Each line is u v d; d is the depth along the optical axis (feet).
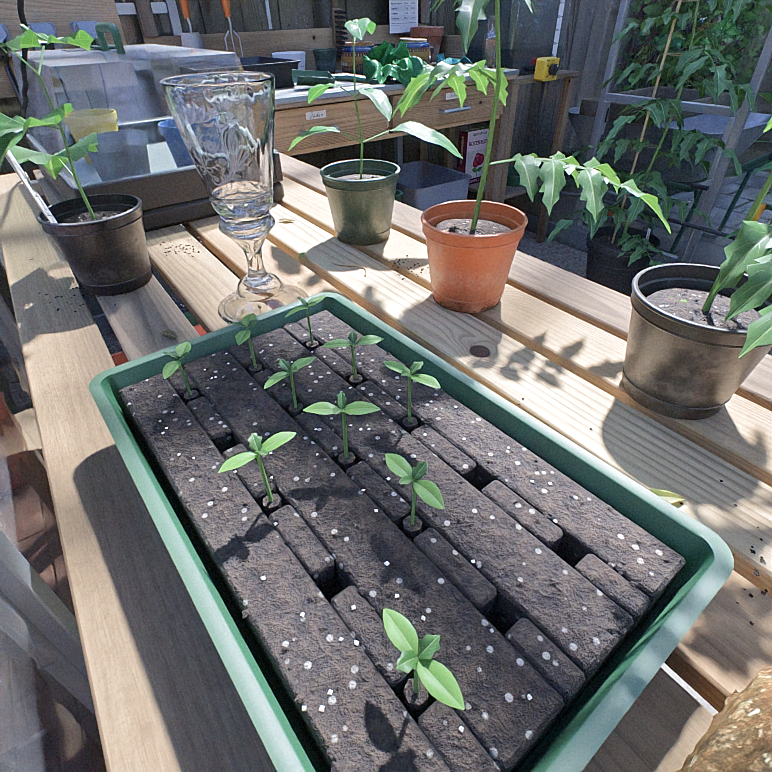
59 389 1.361
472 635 0.672
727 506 0.997
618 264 6.537
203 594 0.701
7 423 3.336
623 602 0.704
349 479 0.900
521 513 0.830
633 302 1.158
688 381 1.115
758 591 0.854
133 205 1.841
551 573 0.742
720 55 4.918
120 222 1.661
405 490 0.875
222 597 0.776
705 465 1.086
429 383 0.916
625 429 1.183
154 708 0.732
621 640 0.695
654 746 0.680
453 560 0.763
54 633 1.183
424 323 1.598
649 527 0.820
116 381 1.147
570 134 10.282
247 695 0.596
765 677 0.629
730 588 0.859
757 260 0.857
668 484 1.046
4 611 1.072
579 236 8.369
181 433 1.007
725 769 0.534
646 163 7.735
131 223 1.699
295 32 6.025
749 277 0.838
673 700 0.724
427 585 0.731
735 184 11.240
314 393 1.102
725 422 1.194
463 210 1.702
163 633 0.820
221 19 5.754
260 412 1.054
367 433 0.995
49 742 2.921
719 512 0.986
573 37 9.009
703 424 1.190
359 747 0.573
